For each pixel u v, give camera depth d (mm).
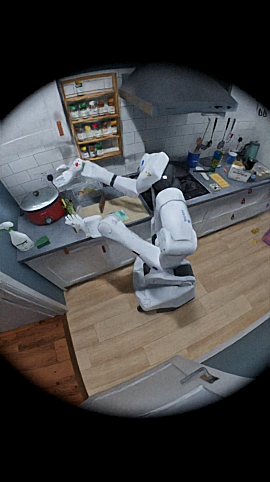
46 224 1166
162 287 1444
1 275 818
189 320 1615
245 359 867
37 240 1065
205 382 568
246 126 1575
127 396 883
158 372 1160
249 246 2121
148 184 564
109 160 1356
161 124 1264
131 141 1293
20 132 695
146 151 1423
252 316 1610
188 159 1549
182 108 753
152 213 1243
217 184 1453
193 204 1311
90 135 1084
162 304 1404
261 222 2369
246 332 1409
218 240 2180
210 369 677
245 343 1161
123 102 1026
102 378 1319
